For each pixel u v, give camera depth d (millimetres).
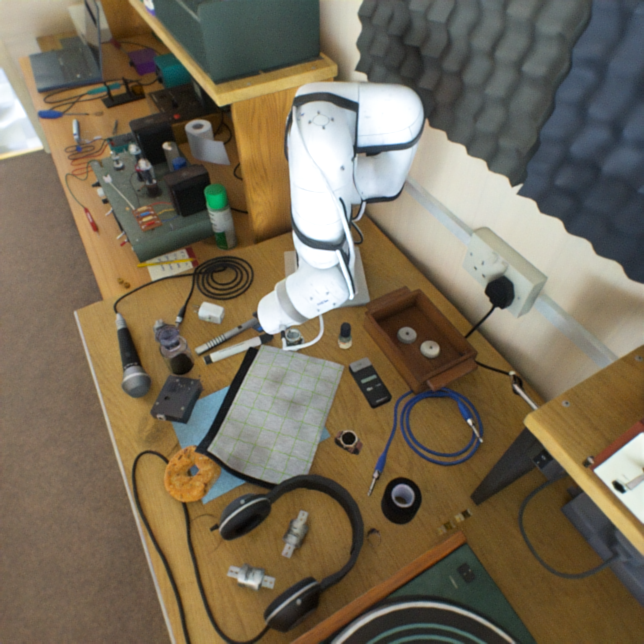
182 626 609
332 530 688
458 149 797
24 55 2434
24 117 3071
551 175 623
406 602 543
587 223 613
